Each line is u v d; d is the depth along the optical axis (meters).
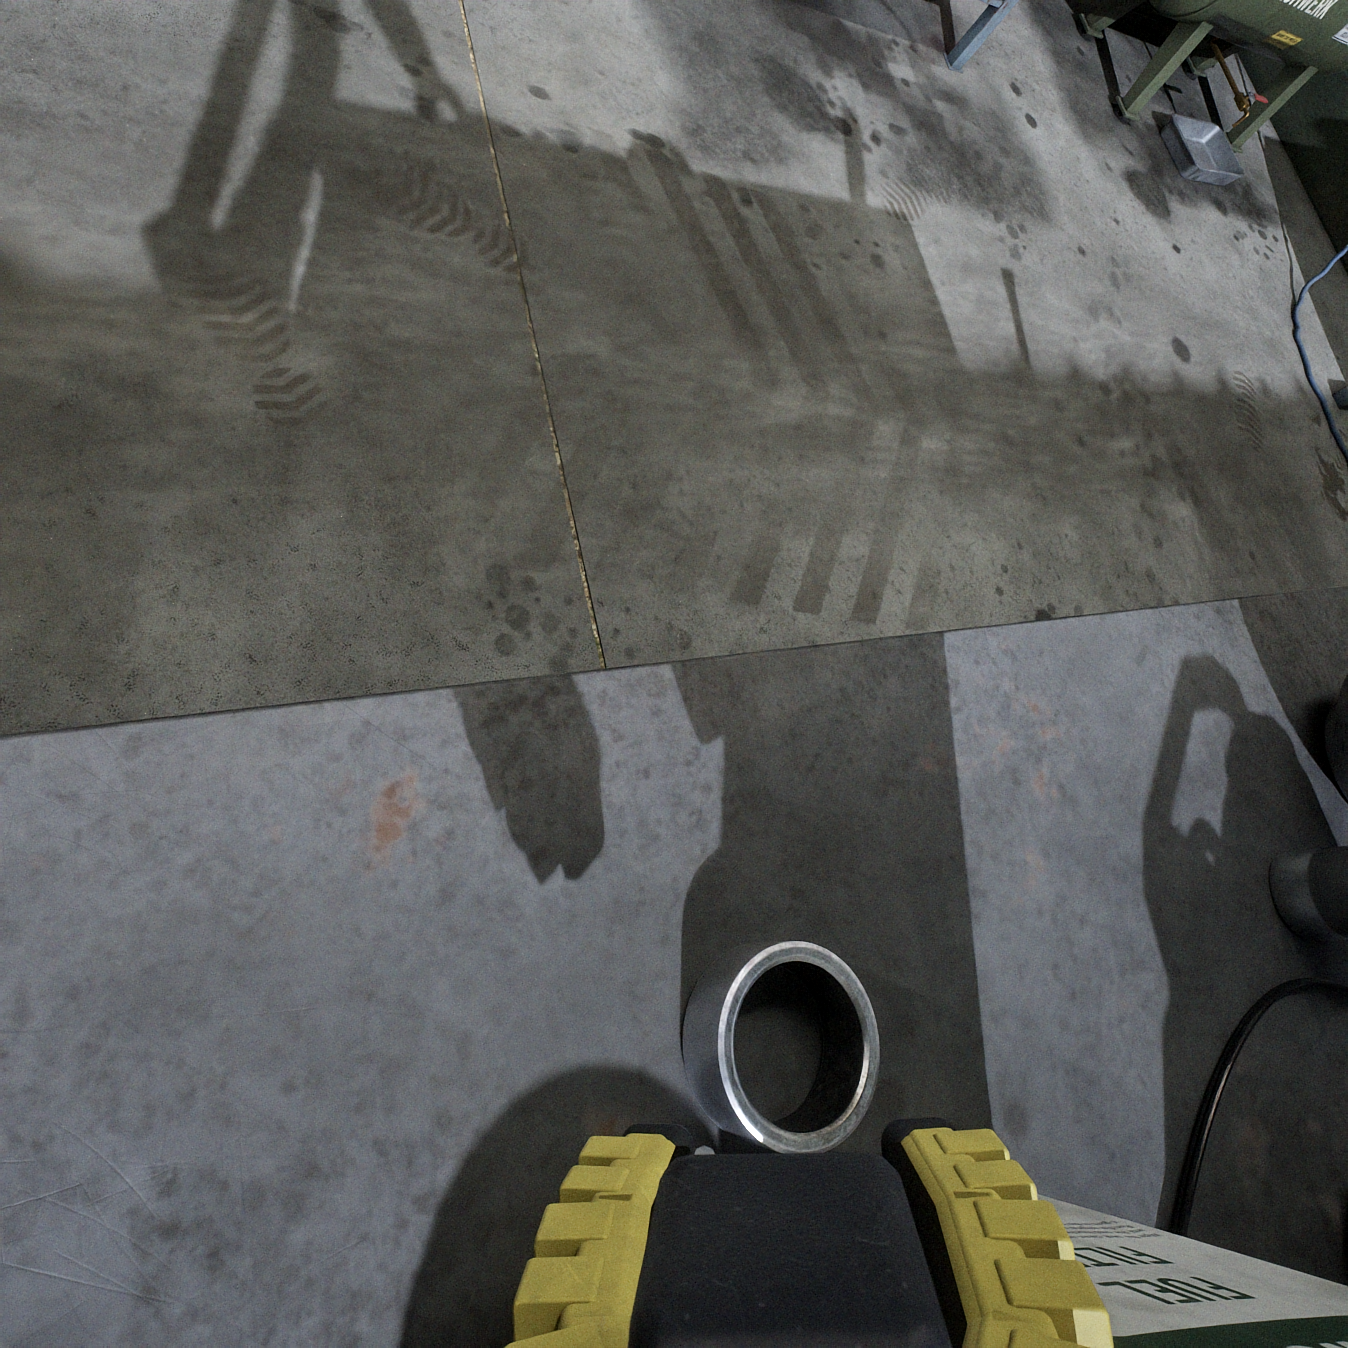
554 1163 0.209
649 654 1.253
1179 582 1.894
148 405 1.063
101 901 0.188
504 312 1.345
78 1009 0.180
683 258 1.557
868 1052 0.231
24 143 1.106
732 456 1.449
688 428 1.428
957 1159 0.146
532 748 0.242
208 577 1.027
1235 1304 0.162
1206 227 2.563
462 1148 0.202
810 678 0.292
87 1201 0.171
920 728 0.305
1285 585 2.081
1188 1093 0.303
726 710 0.273
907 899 0.279
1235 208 2.697
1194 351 2.277
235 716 0.212
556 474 1.287
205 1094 0.184
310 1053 0.195
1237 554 2.035
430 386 1.244
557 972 0.224
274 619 1.044
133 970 0.186
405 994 0.207
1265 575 2.057
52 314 1.050
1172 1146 0.292
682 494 1.376
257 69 1.297
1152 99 2.702
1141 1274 0.175
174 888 0.194
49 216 1.089
